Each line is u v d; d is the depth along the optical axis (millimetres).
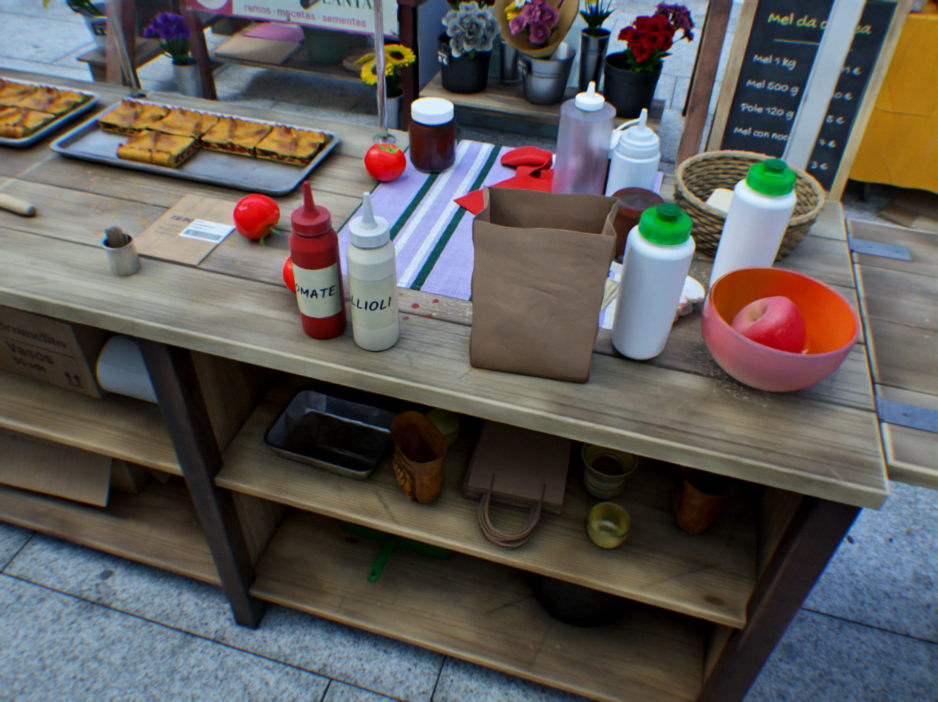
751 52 2430
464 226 1201
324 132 1396
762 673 1560
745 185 965
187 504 1667
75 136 1366
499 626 1471
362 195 1268
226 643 1573
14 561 1703
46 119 1391
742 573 1169
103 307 1018
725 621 1116
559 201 861
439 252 1142
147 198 1238
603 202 855
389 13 3056
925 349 1009
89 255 1110
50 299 1028
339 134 1440
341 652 1566
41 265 1087
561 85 2948
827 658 1589
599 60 2950
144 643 1567
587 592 1371
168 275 1078
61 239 1142
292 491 1261
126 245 1048
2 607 1618
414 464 1148
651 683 1395
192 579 1683
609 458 1273
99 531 1607
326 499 1251
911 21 2533
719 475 1215
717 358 911
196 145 1369
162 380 1111
